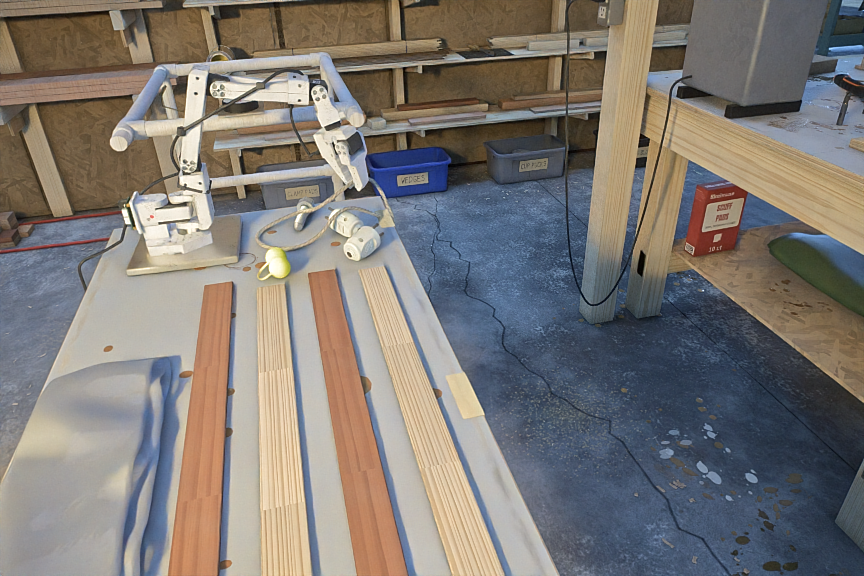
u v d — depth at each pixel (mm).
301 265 896
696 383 1861
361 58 2915
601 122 1854
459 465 555
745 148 1474
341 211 962
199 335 741
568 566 1350
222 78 848
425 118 3042
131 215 907
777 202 1402
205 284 856
